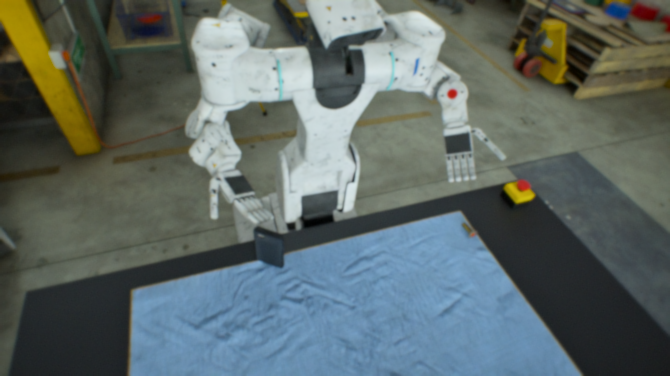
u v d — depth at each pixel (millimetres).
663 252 2016
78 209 1878
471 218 1134
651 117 3045
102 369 752
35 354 758
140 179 2060
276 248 882
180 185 2055
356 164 988
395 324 875
